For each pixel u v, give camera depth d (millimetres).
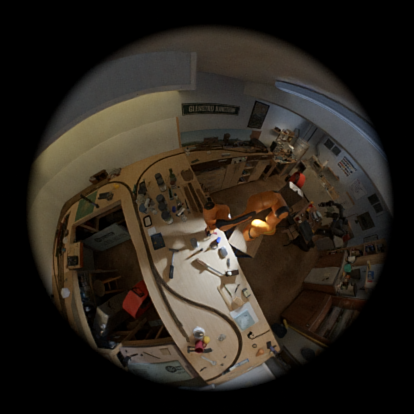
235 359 295
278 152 2247
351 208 1361
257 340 412
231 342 421
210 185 2035
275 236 2050
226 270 792
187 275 748
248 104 1155
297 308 991
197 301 639
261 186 2726
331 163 1703
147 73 216
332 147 1501
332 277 864
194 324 518
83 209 850
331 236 1128
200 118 1225
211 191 2295
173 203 1059
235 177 2149
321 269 1303
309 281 1306
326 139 1567
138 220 919
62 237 539
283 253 1859
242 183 2671
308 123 1746
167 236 892
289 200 1949
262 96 757
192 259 821
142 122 901
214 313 589
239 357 309
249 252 1030
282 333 772
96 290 693
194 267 789
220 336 451
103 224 1738
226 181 2148
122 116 677
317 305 719
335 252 1515
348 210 1473
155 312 1106
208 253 860
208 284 725
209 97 938
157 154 1462
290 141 2406
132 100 584
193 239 884
